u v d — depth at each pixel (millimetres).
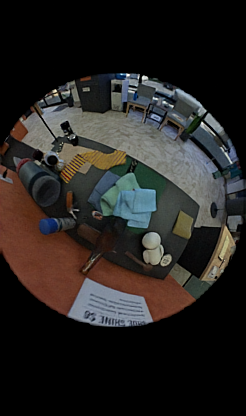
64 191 369
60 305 52
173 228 355
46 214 348
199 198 1251
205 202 1244
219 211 1227
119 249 337
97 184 350
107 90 950
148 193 344
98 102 1195
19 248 96
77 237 339
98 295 124
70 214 354
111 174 360
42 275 92
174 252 336
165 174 1290
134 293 173
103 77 536
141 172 389
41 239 192
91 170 389
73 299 83
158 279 310
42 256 140
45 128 1491
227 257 258
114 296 138
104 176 358
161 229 354
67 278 132
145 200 341
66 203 361
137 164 396
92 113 1554
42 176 223
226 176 1279
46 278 92
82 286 131
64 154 399
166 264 307
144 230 353
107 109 1533
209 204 1242
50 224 193
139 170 391
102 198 302
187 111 816
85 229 306
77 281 141
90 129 1422
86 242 337
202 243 469
